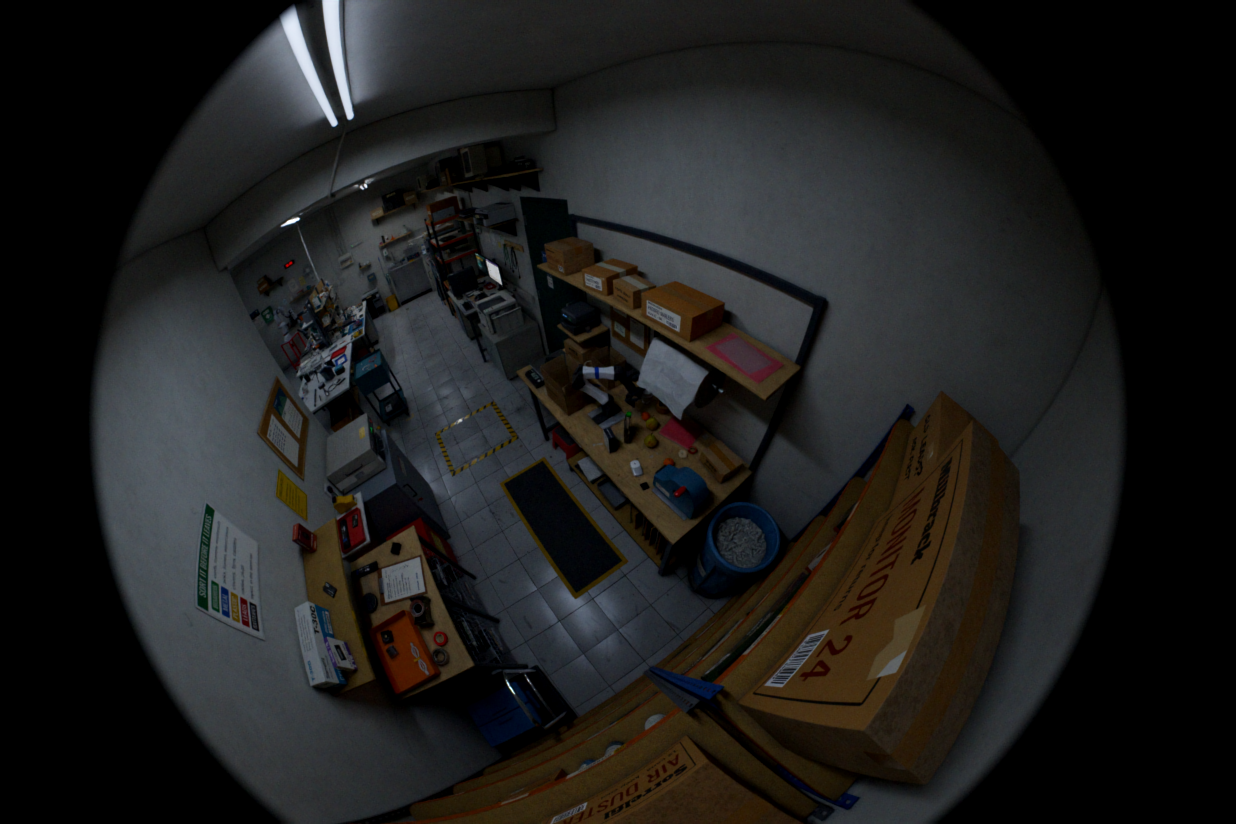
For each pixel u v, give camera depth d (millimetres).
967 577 173
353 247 4798
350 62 236
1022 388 372
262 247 3127
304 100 267
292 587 754
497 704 1286
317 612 725
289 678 419
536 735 1382
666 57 733
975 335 499
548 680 1588
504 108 1250
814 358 1127
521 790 465
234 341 852
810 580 569
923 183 417
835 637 339
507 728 1181
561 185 1860
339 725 460
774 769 445
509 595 2114
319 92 243
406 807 319
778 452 1550
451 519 2561
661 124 1026
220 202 389
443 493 2748
